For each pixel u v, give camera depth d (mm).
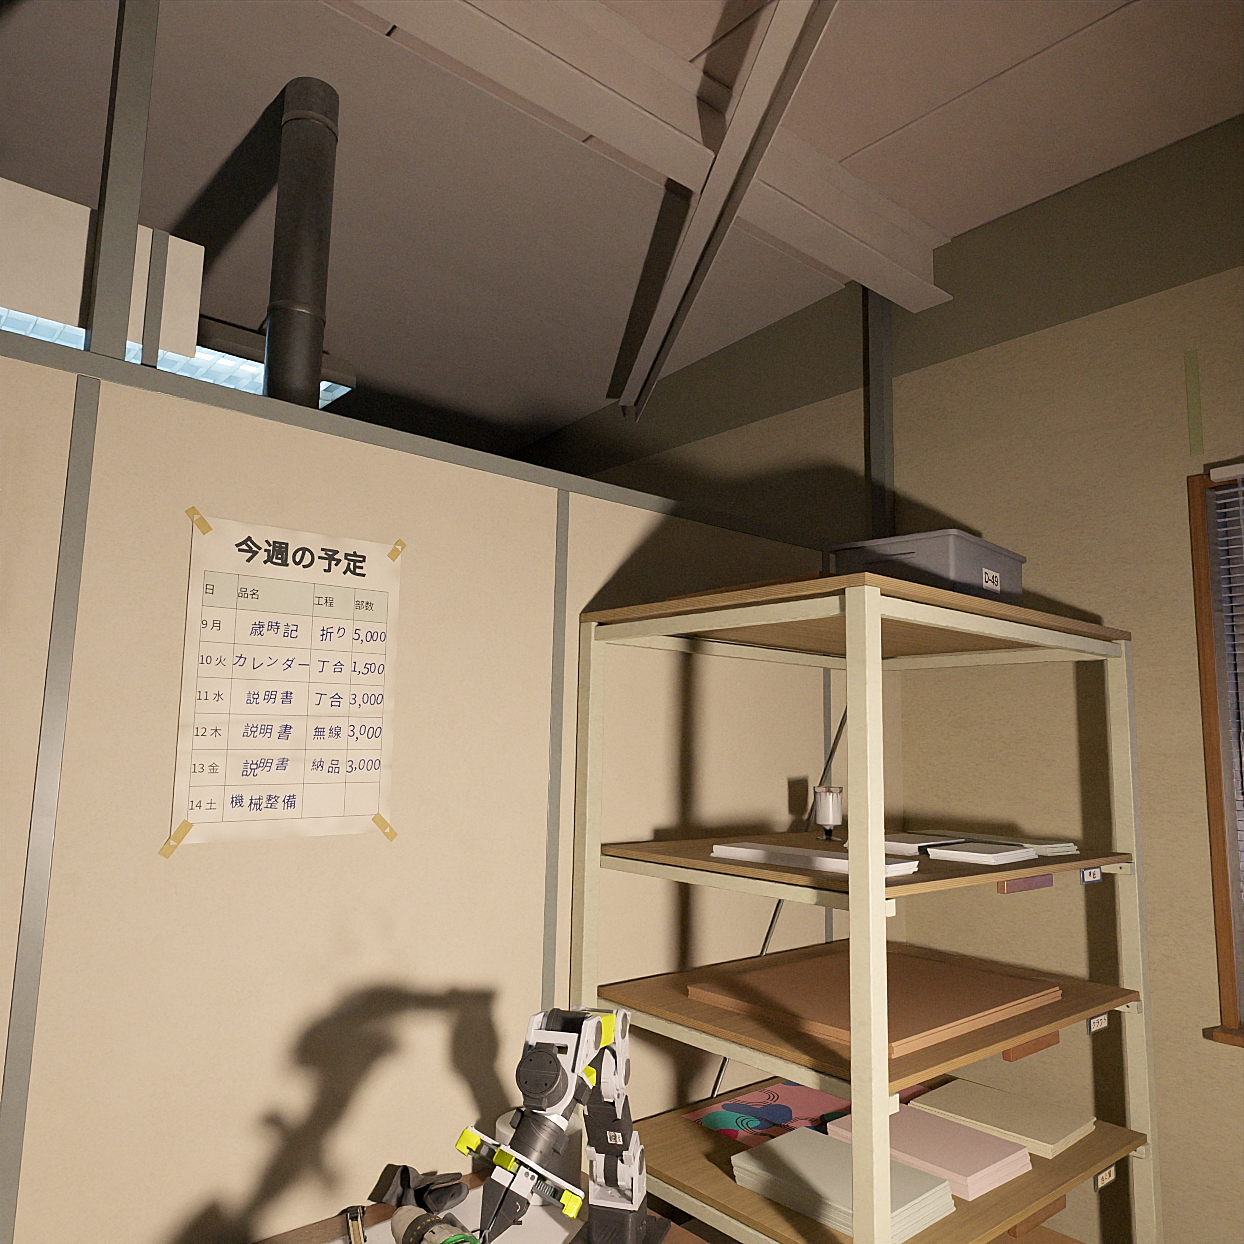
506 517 1912
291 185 2104
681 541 2233
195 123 2280
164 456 1495
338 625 1655
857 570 2090
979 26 1985
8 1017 1298
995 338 2661
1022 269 2622
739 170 2161
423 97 2211
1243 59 2063
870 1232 1345
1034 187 2543
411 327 3289
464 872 1777
